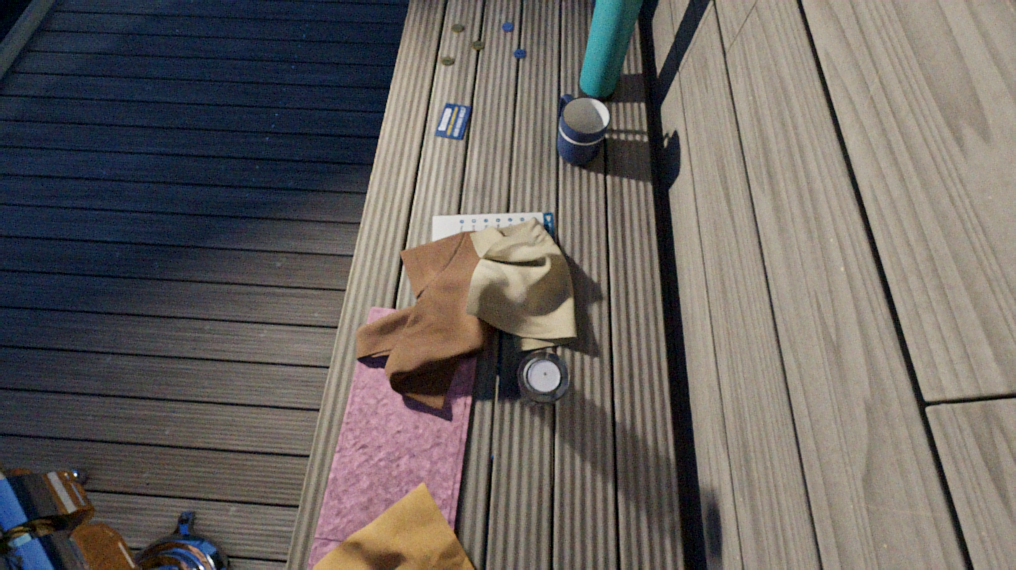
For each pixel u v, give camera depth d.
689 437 0.588
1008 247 0.221
